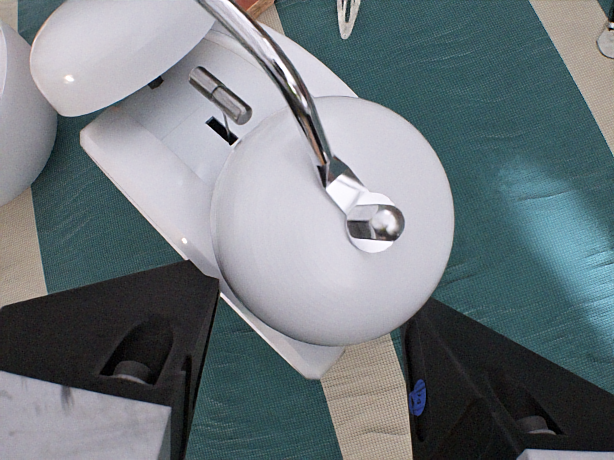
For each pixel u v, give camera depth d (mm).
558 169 201
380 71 222
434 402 88
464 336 95
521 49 213
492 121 209
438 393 87
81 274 229
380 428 193
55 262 233
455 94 214
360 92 222
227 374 208
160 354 70
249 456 200
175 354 67
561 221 197
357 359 200
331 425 197
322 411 199
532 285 194
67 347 62
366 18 229
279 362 206
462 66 216
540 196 200
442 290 200
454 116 213
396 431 192
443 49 219
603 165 198
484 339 96
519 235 199
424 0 225
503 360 87
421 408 95
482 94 212
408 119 216
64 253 233
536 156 203
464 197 206
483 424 70
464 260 201
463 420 77
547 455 56
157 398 56
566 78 207
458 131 211
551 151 203
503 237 200
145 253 226
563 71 208
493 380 80
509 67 212
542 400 73
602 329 186
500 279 197
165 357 69
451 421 79
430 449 85
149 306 80
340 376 200
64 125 247
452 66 217
